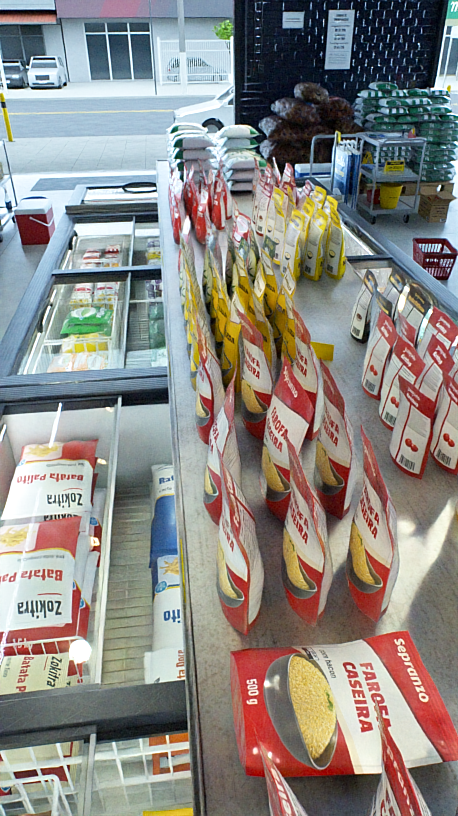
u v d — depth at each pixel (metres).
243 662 0.636
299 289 1.747
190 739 0.653
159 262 3.284
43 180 8.490
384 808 0.449
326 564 0.694
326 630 0.742
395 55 8.567
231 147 3.012
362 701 0.620
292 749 0.569
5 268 5.245
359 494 0.962
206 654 0.714
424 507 0.934
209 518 0.916
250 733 0.571
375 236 3.226
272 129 7.007
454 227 6.265
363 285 1.428
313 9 8.126
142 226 3.721
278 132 6.973
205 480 0.881
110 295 2.970
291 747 0.570
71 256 3.397
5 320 4.272
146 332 3.123
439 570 0.824
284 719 0.582
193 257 1.799
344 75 8.628
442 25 8.364
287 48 8.346
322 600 0.733
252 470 1.017
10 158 10.137
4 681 1.128
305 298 1.687
